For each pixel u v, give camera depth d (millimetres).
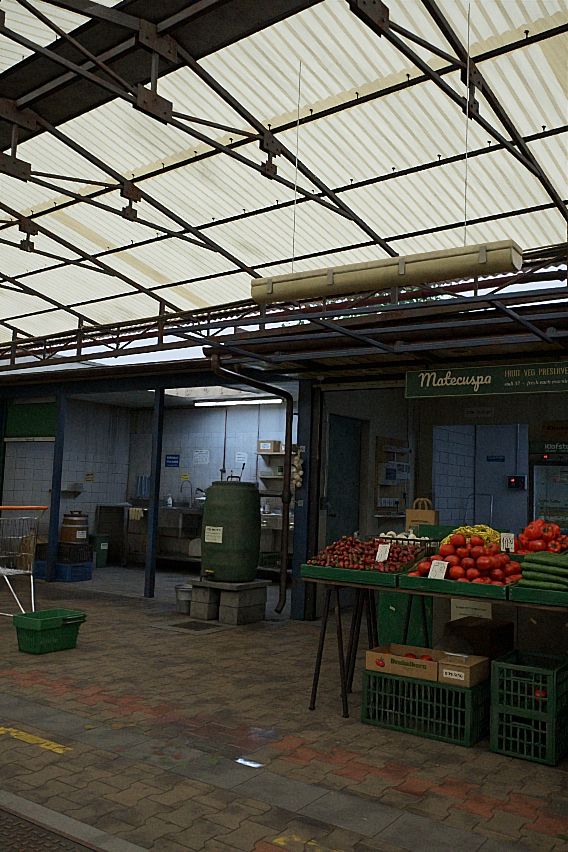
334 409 7632
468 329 5222
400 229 5195
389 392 8676
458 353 5677
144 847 2542
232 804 2914
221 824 2740
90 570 9456
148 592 8167
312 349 6059
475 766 3431
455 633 4405
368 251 5565
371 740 3734
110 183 5277
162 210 5357
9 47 3853
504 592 3616
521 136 4051
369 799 3012
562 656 3843
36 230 5978
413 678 3880
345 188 4766
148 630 6333
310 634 6424
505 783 3235
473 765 3440
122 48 3842
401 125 4153
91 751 3430
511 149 3905
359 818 2836
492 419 8799
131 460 12046
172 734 3708
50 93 4283
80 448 11279
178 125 3787
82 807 2841
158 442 8317
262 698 4405
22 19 3572
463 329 5240
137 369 7907
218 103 4254
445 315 5405
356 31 3567
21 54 3927
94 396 10788
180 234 5488
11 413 9979
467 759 3514
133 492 11955
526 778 3302
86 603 7616
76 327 8307
